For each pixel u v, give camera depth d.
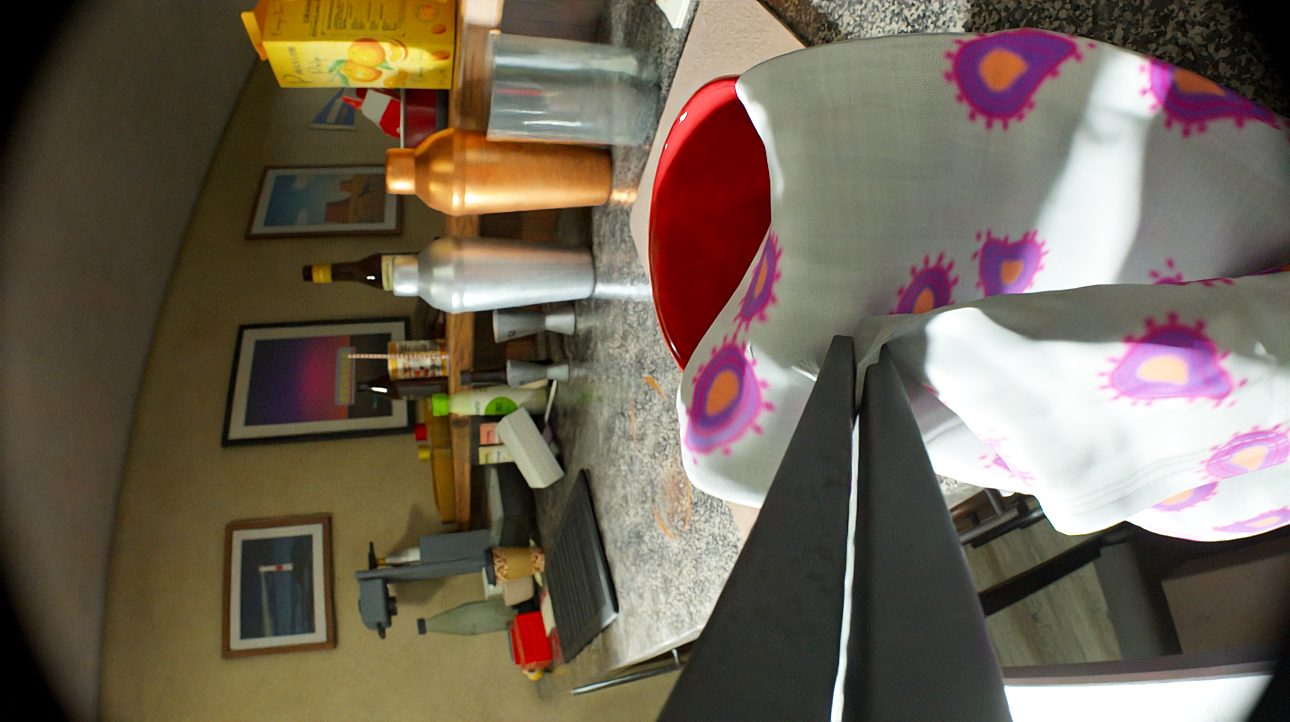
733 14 0.322
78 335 1.227
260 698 1.229
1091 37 0.138
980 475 0.135
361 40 0.504
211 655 1.243
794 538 0.066
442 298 0.585
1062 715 0.263
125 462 1.436
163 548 1.348
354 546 1.548
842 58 0.109
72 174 1.170
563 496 0.887
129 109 1.451
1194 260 0.115
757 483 0.130
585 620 0.784
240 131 2.397
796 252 0.108
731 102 0.147
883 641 0.053
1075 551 0.760
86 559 1.157
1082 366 0.094
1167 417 0.099
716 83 0.134
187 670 1.198
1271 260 0.102
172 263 1.861
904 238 0.112
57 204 1.112
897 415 0.085
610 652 0.698
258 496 1.534
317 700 1.277
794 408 0.120
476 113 0.570
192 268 1.899
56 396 1.112
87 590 1.134
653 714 1.511
